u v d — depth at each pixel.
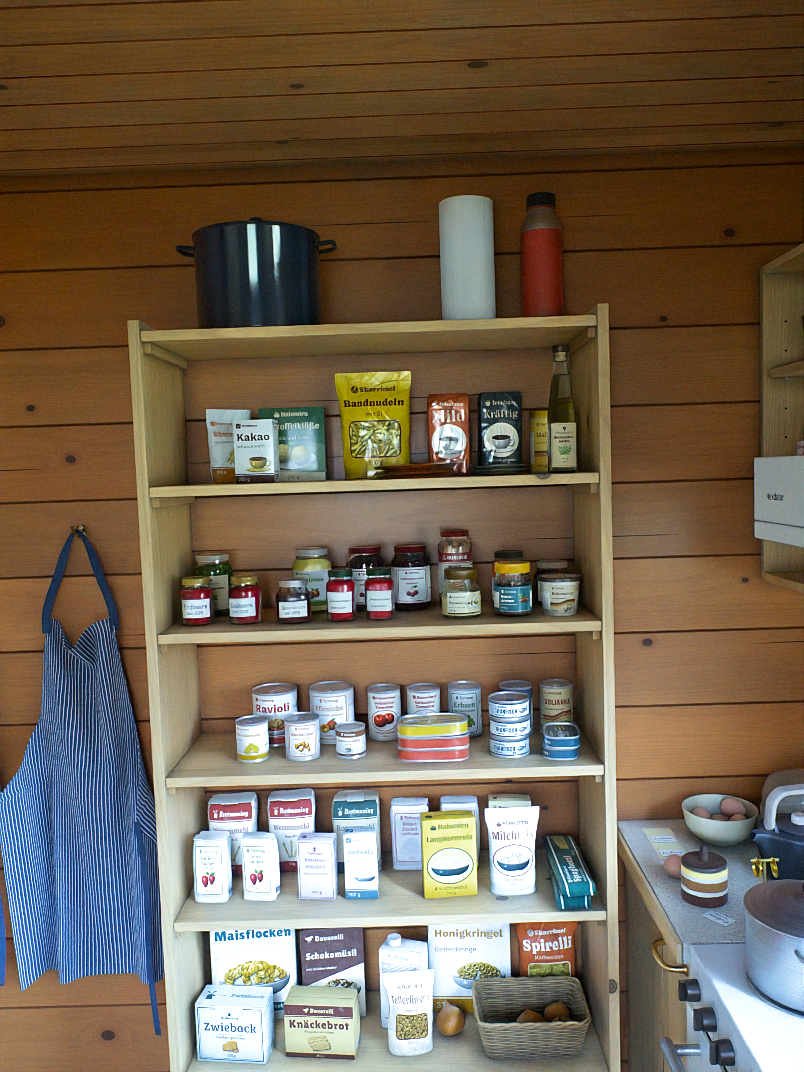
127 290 1.999
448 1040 1.923
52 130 1.729
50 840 2.078
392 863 2.029
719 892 1.660
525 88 1.609
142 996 2.129
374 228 1.983
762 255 1.980
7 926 2.119
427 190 1.975
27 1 1.262
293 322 1.745
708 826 1.886
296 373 2.010
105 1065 2.144
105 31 1.354
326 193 1.978
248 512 2.035
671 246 1.980
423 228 1.982
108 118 1.680
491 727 1.842
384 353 1.995
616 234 1.979
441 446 1.910
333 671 2.063
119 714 2.036
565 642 2.052
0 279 1.999
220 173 1.977
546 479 1.715
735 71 1.567
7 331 2.008
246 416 1.945
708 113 1.753
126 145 1.819
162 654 1.781
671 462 2.017
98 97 1.587
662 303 1.990
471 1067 1.834
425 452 2.021
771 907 1.386
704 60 1.520
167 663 1.813
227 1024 1.869
